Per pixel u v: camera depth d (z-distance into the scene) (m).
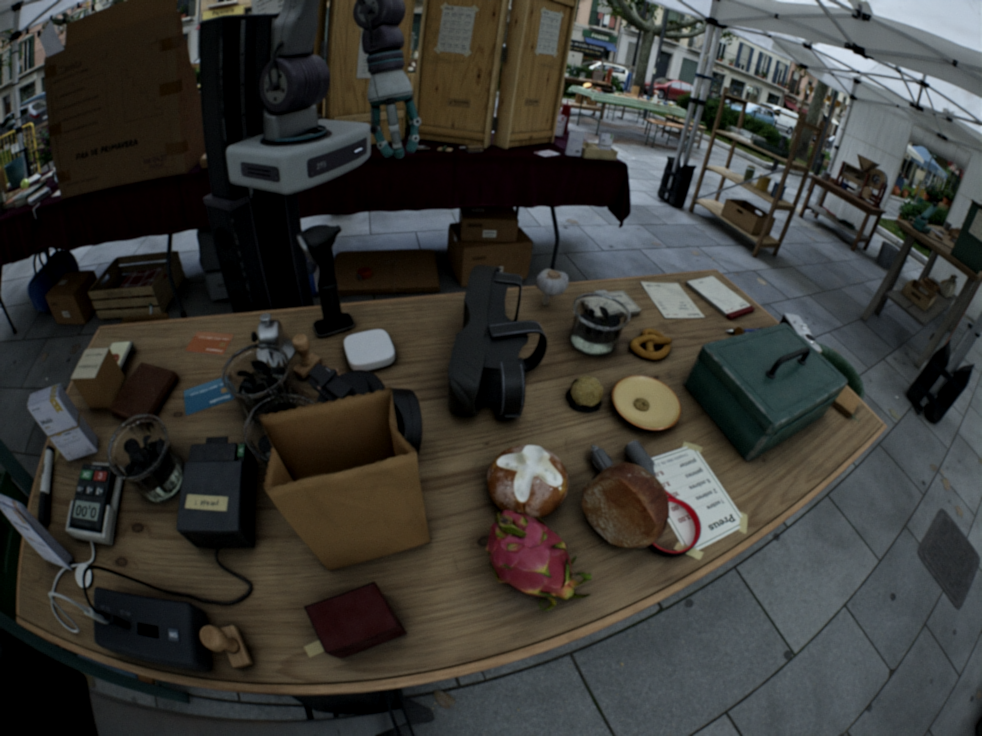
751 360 0.586
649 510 0.357
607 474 0.392
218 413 0.434
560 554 0.329
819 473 0.501
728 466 0.512
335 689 0.209
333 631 0.232
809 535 1.079
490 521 0.410
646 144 6.509
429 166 1.560
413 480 0.294
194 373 0.475
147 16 0.742
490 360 0.519
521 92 1.691
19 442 0.550
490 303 0.605
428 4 1.422
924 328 2.639
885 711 0.394
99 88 0.761
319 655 0.234
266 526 0.333
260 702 0.438
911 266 4.213
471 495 0.435
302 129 0.643
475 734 0.534
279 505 0.232
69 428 0.254
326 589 0.297
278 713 0.432
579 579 0.362
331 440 0.318
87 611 0.104
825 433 0.576
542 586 0.308
